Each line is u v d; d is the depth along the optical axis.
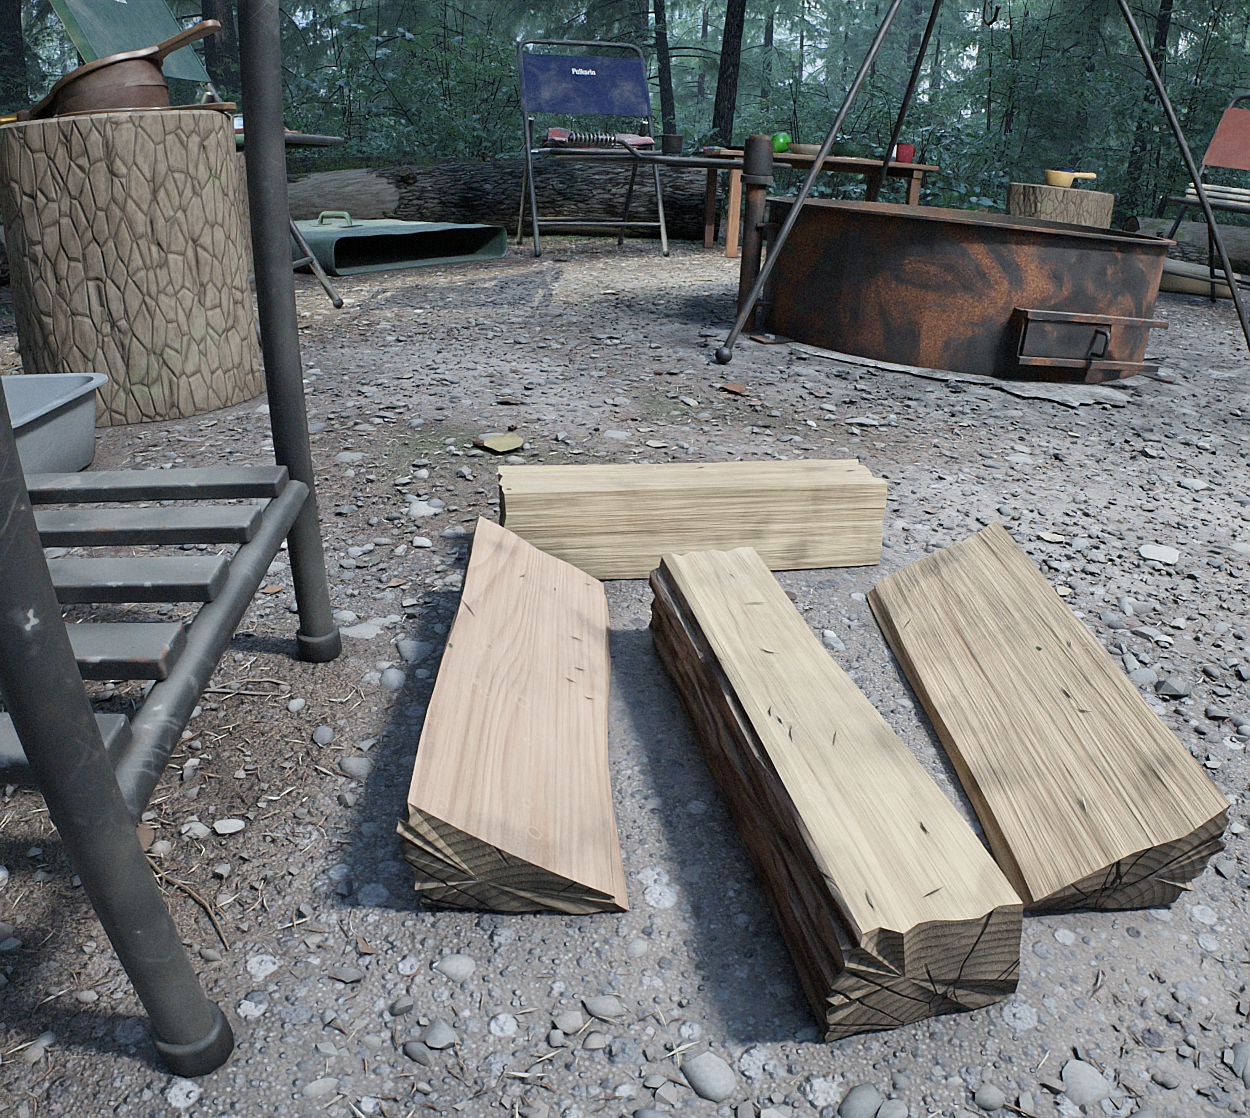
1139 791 0.417
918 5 22.637
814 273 1.673
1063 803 0.441
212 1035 0.316
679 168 4.126
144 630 0.354
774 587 0.581
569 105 3.267
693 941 0.404
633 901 0.425
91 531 0.451
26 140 0.976
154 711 0.321
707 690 0.507
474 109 8.328
